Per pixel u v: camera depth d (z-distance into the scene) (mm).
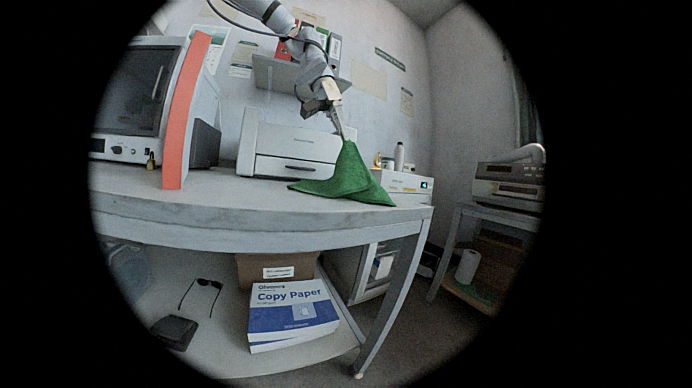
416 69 1280
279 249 161
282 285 483
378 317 303
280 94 839
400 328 495
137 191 113
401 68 1188
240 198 181
